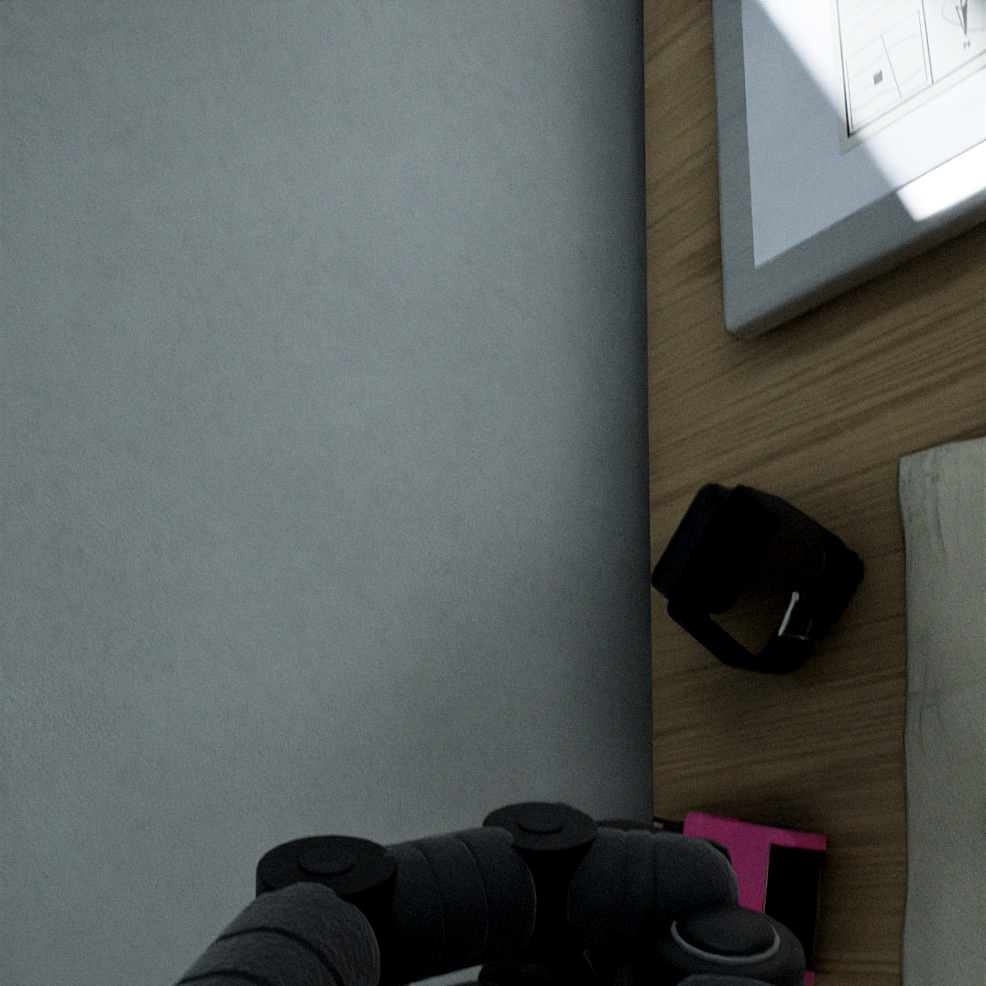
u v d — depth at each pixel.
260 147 0.507
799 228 0.490
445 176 0.569
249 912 0.183
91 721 0.398
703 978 0.190
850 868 0.421
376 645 0.473
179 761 0.412
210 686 0.426
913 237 0.445
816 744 0.446
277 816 0.428
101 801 0.392
